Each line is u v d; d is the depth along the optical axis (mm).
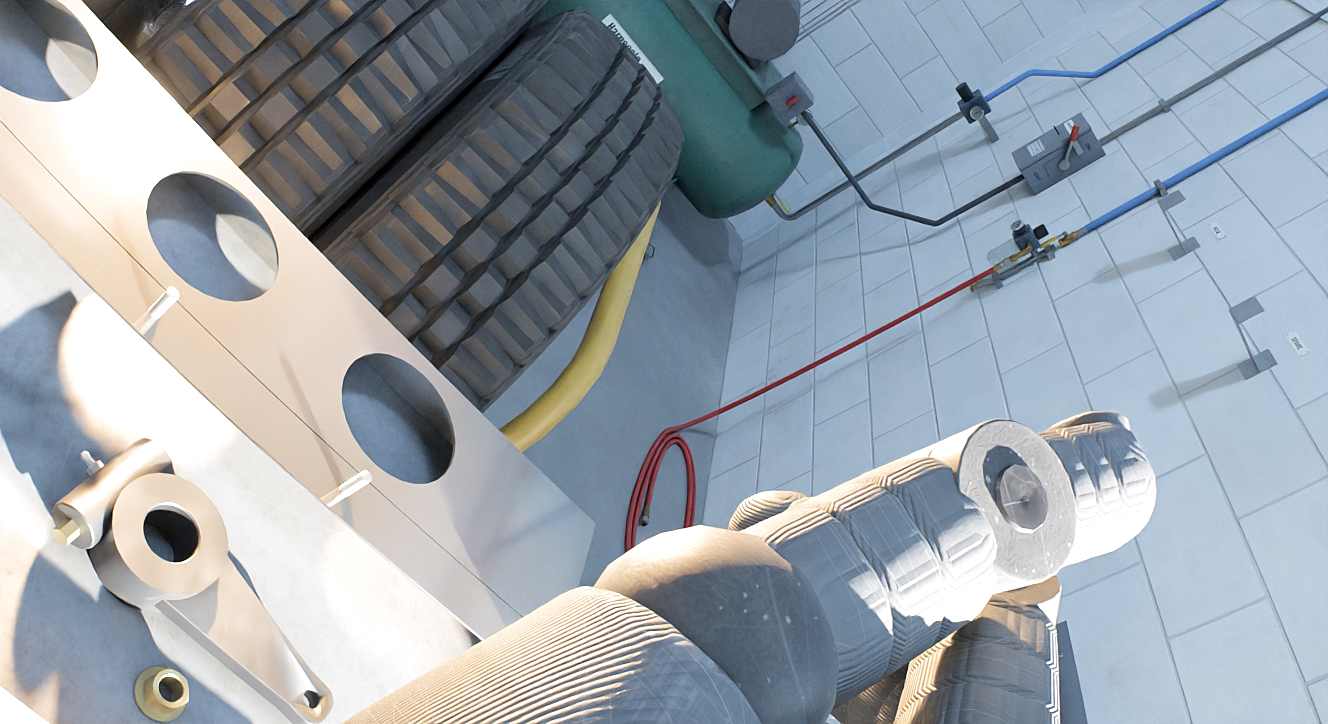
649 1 3342
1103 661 1716
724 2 3560
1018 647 98
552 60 1174
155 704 518
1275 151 2429
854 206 4044
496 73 1174
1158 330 2271
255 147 941
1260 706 1430
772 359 3519
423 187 1028
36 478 532
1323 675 1387
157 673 525
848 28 3966
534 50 1193
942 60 3984
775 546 80
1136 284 2454
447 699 63
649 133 1270
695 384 3449
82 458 547
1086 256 2697
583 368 1208
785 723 72
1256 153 2482
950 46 3945
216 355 635
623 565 79
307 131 964
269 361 672
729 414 3426
